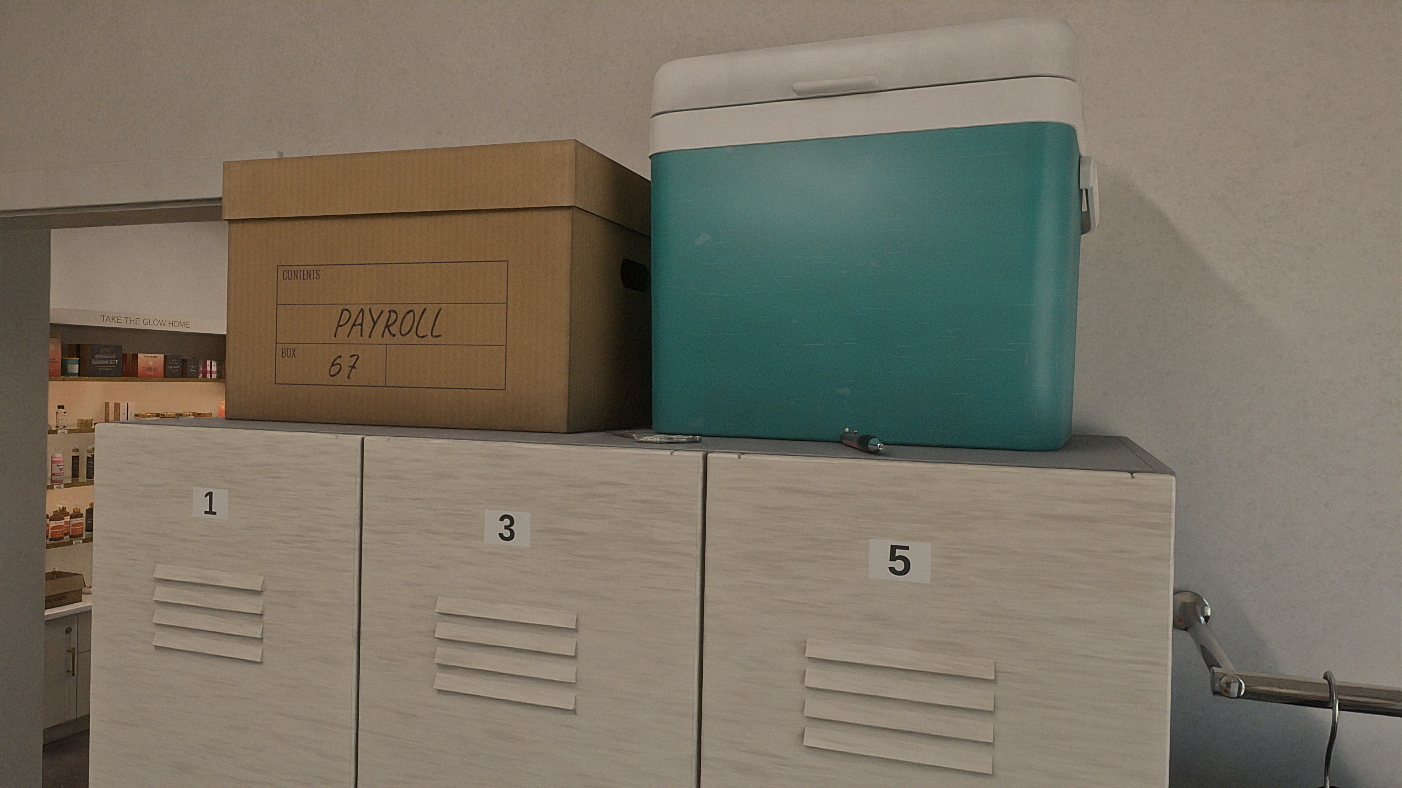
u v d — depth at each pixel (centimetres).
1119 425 105.0
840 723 65.7
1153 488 59.1
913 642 64.1
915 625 64.0
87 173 156.8
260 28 146.3
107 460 89.4
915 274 79.0
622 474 71.4
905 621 64.3
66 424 493.8
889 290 79.9
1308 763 98.8
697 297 86.7
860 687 65.0
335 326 94.5
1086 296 106.1
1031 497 61.5
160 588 87.1
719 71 85.7
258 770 83.2
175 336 576.5
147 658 87.7
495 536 75.1
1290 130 99.4
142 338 555.8
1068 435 88.4
